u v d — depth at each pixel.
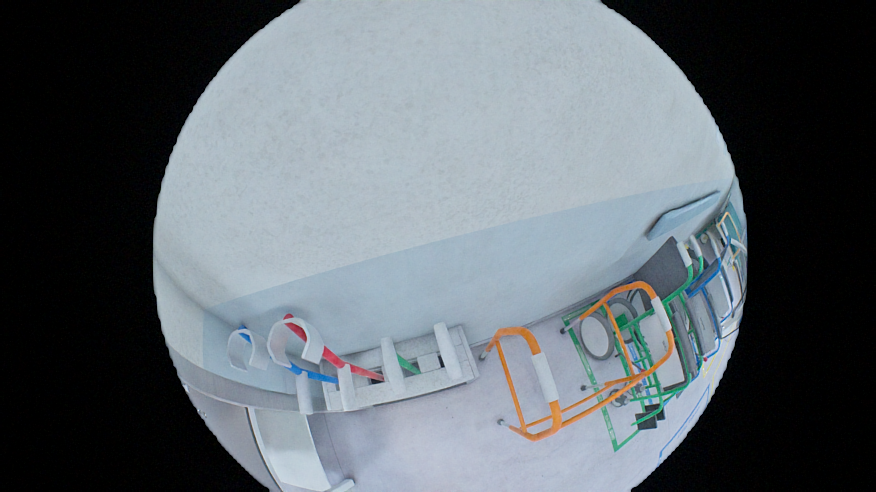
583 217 0.482
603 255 0.765
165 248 0.148
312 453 0.735
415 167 0.262
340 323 0.540
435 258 0.432
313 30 0.097
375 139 0.216
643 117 0.264
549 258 0.603
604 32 0.132
